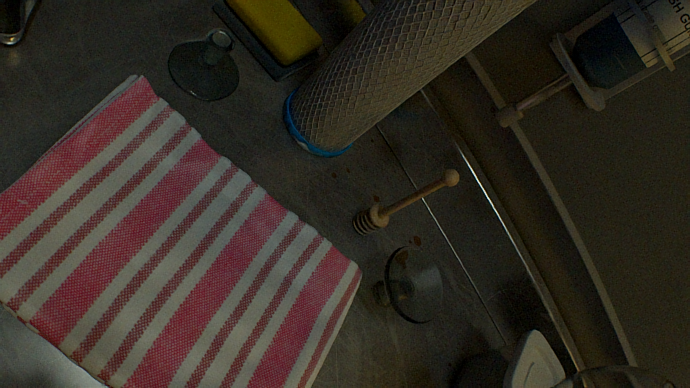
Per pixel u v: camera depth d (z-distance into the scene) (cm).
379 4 26.3
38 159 22.2
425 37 24.1
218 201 27.3
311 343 26.9
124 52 28.5
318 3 40.4
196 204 26.5
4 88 22.0
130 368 19.8
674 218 26.3
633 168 27.4
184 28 32.7
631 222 28.9
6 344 17.6
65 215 21.2
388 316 33.8
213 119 31.2
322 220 33.7
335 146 35.2
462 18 22.4
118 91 24.8
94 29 27.6
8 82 22.3
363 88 28.8
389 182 40.1
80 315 19.5
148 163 25.5
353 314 31.9
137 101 24.8
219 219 27.0
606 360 36.0
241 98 33.5
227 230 27.1
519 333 39.6
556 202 33.0
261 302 26.6
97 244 21.9
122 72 27.9
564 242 35.3
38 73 23.8
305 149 35.2
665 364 30.1
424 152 39.4
